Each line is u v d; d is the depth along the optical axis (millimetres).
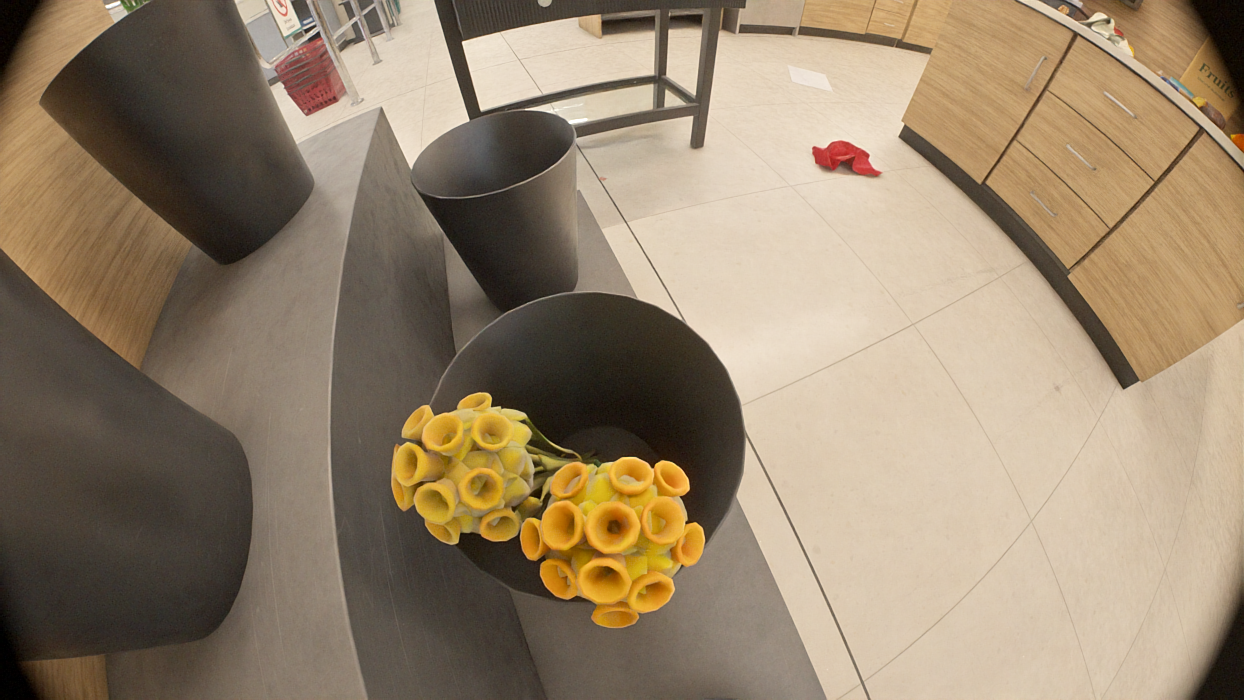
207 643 121
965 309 830
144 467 98
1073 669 322
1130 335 582
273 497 175
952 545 539
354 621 147
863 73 1821
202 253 319
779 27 2118
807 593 537
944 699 386
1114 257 590
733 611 380
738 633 365
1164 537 378
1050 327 789
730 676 339
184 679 103
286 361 227
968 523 555
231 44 176
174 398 146
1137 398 621
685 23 2256
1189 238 324
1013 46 637
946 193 1121
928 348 771
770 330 811
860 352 774
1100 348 723
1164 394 604
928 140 1163
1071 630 372
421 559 248
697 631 371
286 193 305
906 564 537
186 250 325
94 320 176
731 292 868
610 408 451
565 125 447
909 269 905
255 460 187
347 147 398
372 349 295
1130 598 345
